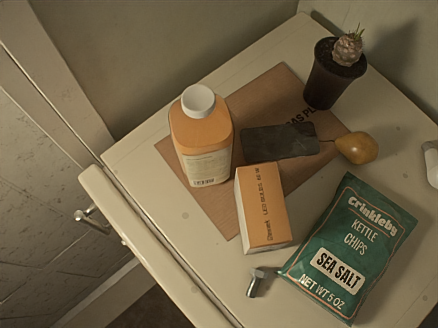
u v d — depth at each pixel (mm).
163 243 636
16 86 453
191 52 722
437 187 626
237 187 563
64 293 1693
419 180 660
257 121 701
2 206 815
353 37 557
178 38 654
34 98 496
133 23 540
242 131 683
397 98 728
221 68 752
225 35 762
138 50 600
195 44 710
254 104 715
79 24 464
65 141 630
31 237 1037
